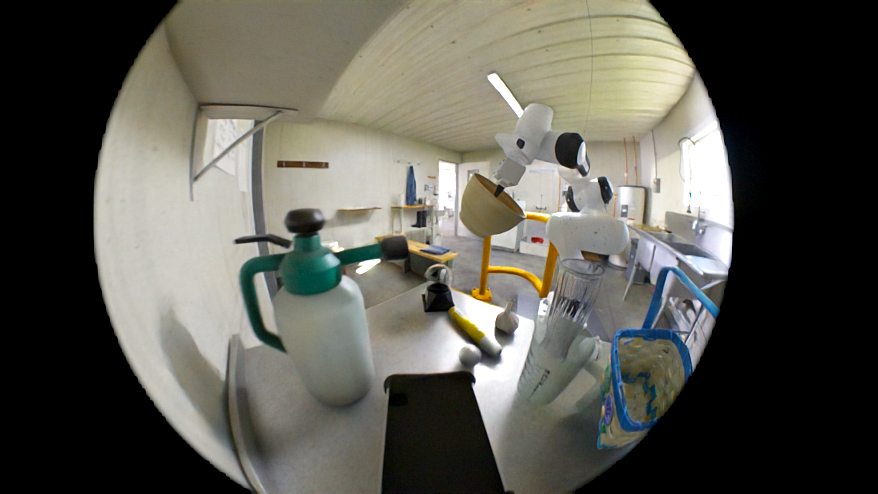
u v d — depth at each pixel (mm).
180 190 139
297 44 127
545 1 415
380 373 247
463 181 4624
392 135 3130
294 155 2060
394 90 1698
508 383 206
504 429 128
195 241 180
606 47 516
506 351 278
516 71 1185
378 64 1225
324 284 179
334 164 2476
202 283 178
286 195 2056
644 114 954
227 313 247
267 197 1885
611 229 299
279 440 88
